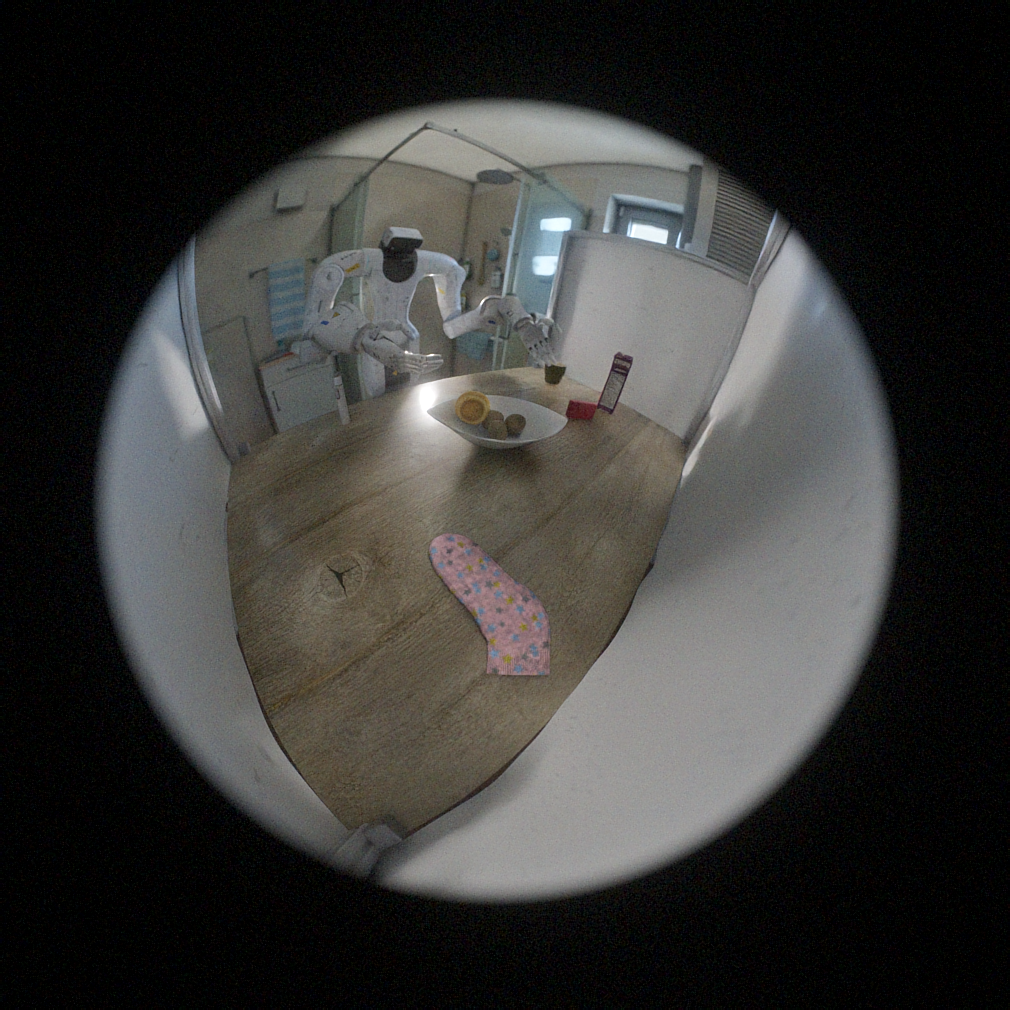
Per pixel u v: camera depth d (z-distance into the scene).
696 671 0.078
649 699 0.093
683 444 0.731
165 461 0.107
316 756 0.103
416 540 0.316
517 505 0.388
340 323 0.335
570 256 0.662
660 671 0.108
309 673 0.167
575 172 0.496
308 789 0.067
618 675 0.154
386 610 0.242
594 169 0.421
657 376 0.735
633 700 0.106
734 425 0.264
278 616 0.198
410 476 0.402
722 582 0.115
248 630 0.169
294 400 1.122
